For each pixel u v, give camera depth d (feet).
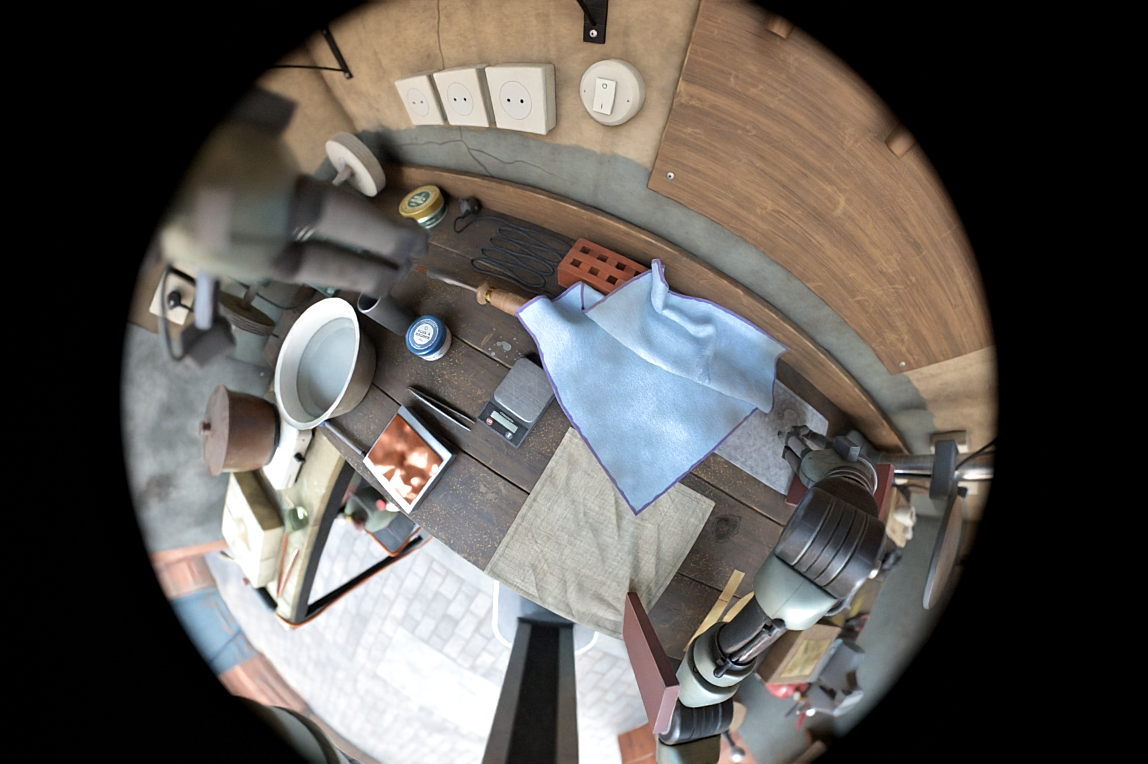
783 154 0.389
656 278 0.974
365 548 3.512
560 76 0.502
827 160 0.307
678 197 0.753
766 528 0.970
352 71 0.461
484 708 2.853
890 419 0.828
